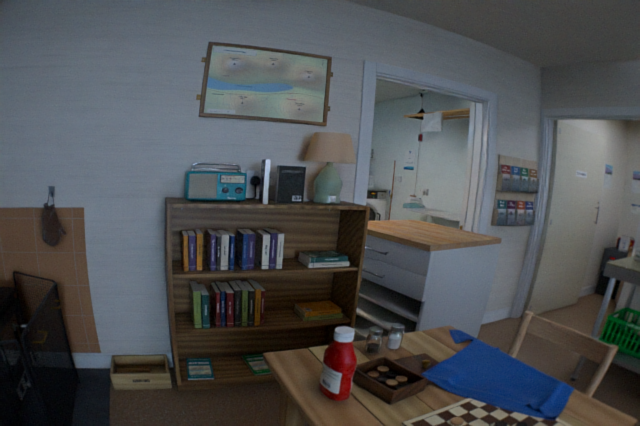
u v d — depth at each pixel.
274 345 2.132
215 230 1.880
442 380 0.844
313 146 1.807
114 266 1.757
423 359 0.964
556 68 2.395
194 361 1.920
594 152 2.838
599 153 2.874
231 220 1.898
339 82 1.976
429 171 4.364
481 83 2.331
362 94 2.024
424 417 0.692
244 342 2.060
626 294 1.933
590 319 2.752
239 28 1.722
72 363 1.559
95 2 1.418
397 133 4.922
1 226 1.493
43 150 1.518
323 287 2.163
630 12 1.159
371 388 0.805
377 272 2.186
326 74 1.926
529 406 0.689
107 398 1.523
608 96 2.015
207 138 1.801
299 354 1.002
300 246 2.060
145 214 1.768
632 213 3.333
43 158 1.526
